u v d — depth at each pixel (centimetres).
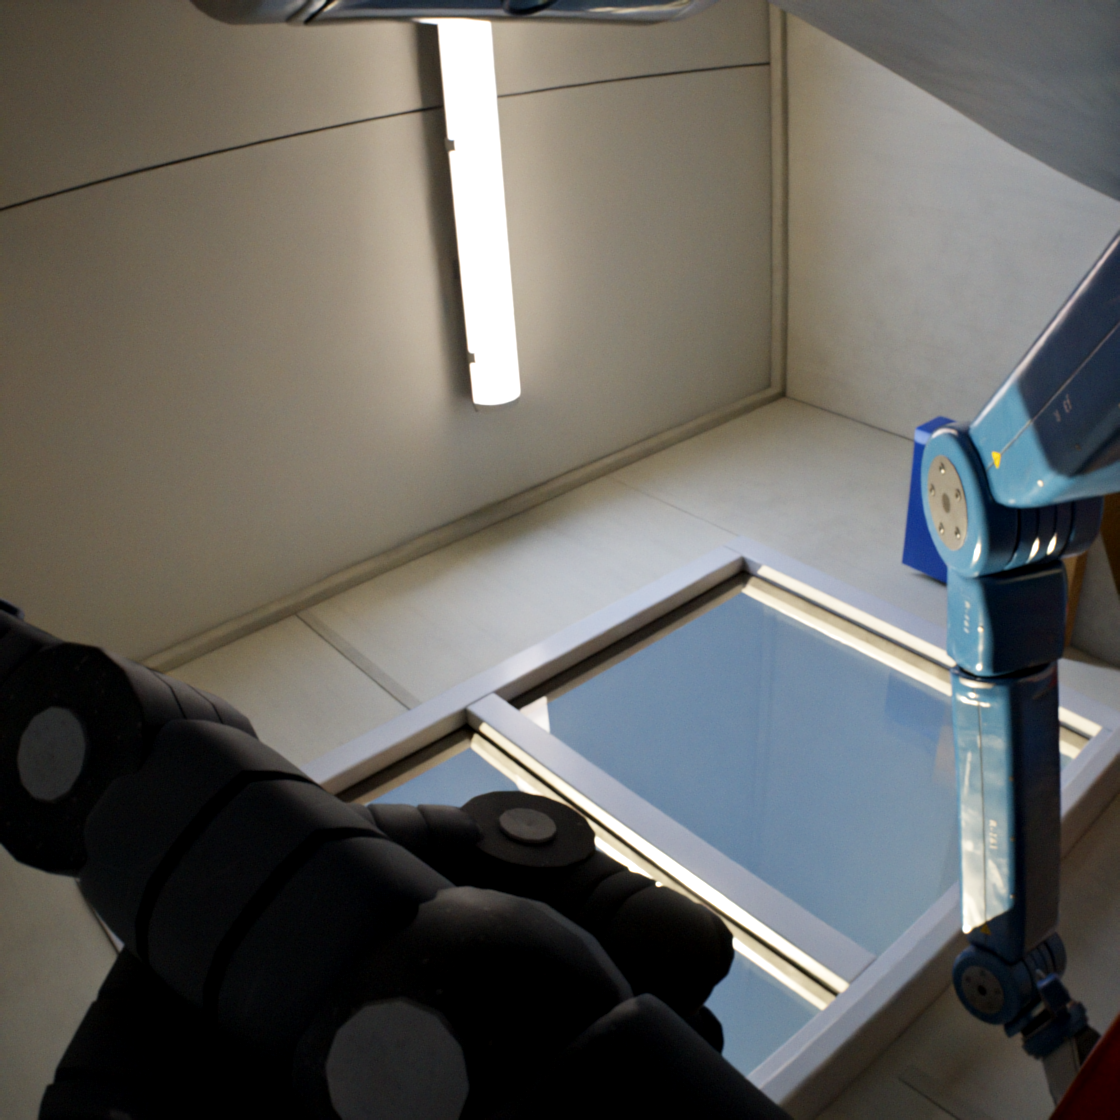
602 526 194.0
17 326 131.2
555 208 184.1
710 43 193.1
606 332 202.6
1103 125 15.9
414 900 9.0
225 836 9.2
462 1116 7.5
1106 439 54.8
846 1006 102.5
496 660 160.6
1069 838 115.2
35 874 124.1
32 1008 105.6
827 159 206.9
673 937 13.6
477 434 191.0
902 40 15.6
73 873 9.8
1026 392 62.2
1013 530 71.1
